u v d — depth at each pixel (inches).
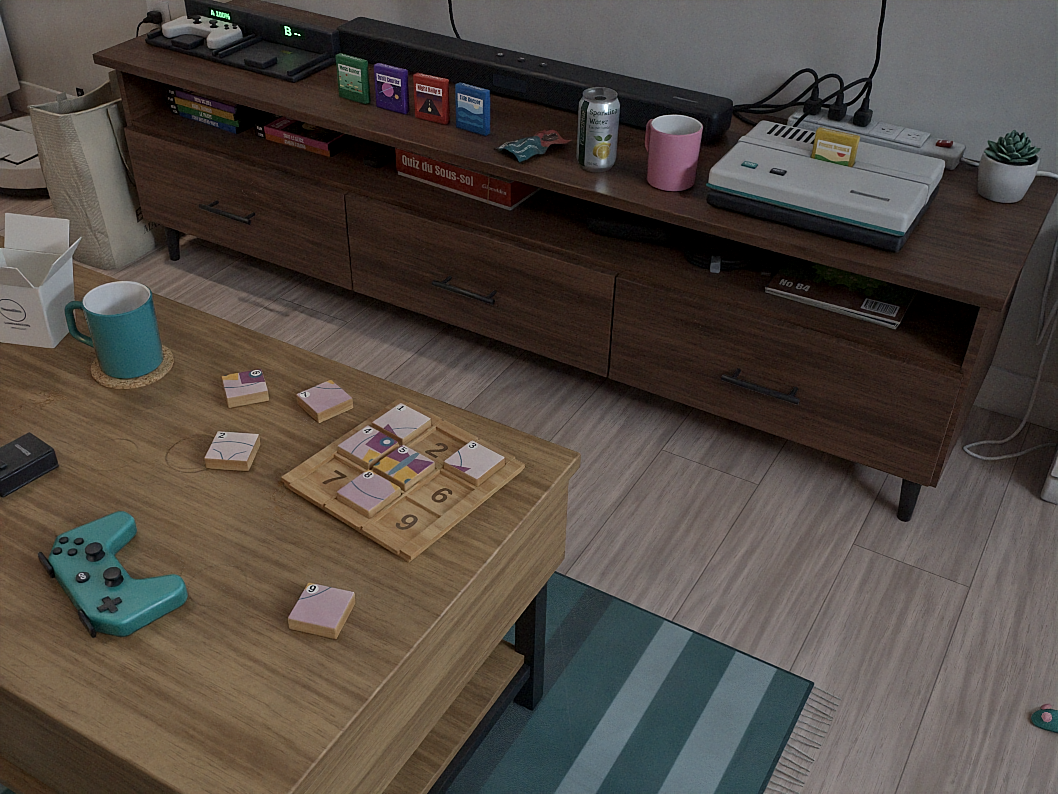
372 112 79.40
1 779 52.49
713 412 75.17
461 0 88.77
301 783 37.87
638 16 81.82
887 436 69.20
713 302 71.16
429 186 82.73
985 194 69.58
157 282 96.10
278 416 53.58
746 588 68.53
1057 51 69.16
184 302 93.63
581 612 66.46
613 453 78.65
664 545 71.40
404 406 52.92
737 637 65.42
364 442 50.74
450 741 54.25
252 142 88.35
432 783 52.82
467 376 85.79
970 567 70.28
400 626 43.21
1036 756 59.35
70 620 43.28
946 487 76.29
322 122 78.81
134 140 91.23
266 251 90.00
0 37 117.19
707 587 68.55
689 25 80.19
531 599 53.22
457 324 83.23
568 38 85.64
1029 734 60.44
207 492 49.20
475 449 50.45
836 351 67.93
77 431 52.48
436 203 80.59
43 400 54.34
